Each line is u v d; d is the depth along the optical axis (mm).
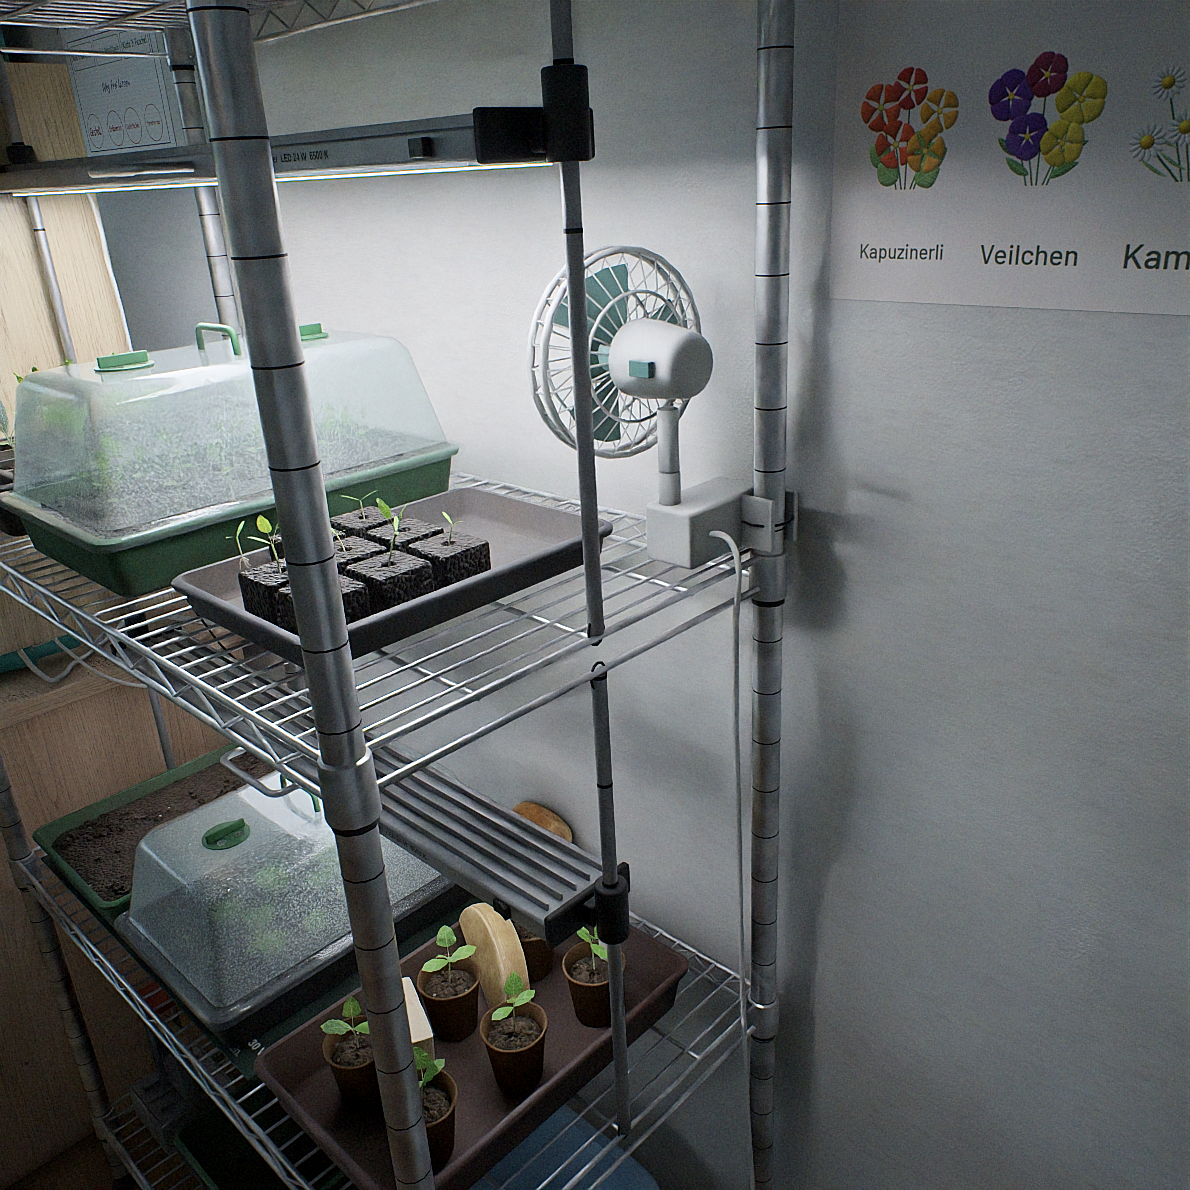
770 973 1019
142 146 1460
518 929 1072
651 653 1055
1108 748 748
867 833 930
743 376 868
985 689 802
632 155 877
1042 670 764
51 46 1560
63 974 1403
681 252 873
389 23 1033
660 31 820
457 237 1062
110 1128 1507
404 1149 690
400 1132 684
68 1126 1618
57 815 1490
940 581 800
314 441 516
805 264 795
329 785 579
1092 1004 824
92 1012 1602
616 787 1165
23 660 1370
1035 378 702
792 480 867
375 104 1086
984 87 666
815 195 772
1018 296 692
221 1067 996
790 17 703
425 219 1088
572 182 606
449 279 1092
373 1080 922
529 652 701
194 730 1616
